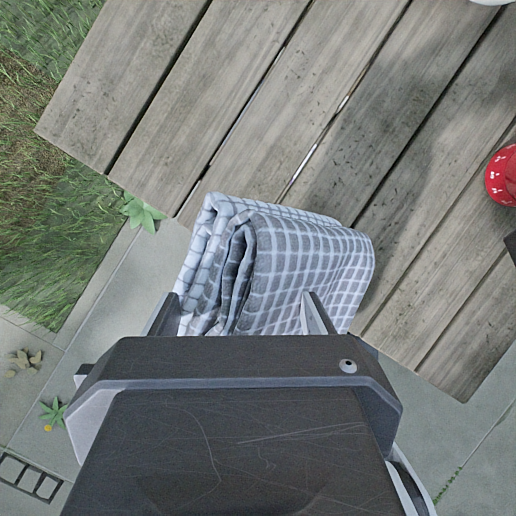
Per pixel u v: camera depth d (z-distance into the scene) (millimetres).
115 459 79
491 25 314
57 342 1103
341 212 327
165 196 315
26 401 1128
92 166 307
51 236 1049
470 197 332
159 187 313
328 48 304
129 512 69
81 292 1078
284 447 83
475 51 313
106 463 79
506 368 1215
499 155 315
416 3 303
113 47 293
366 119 315
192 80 301
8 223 981
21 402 1127
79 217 1045
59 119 299
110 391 99
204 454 81
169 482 75
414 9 303
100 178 1032
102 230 1055
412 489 505
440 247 338
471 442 1253
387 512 70
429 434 1237
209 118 307
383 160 322
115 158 314
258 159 315
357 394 104
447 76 314
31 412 1134
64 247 1056
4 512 1183
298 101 309
